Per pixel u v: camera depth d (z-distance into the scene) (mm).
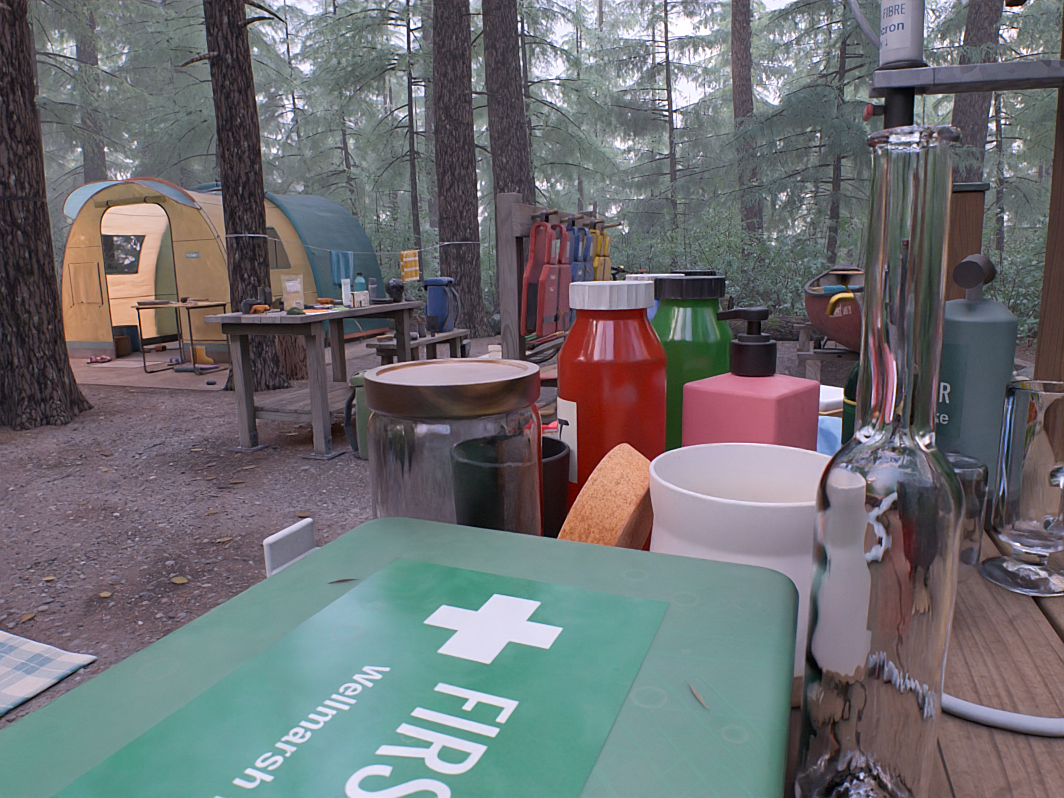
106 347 8272
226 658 226
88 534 2715
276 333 3698
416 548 314
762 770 172
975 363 532
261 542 2604
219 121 5512
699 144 20324
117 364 7772
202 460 3777
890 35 788
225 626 247
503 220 3047
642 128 20024
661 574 283
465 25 9029
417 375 396
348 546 318
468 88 9181
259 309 3683
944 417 552
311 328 3617
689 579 277
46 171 33026
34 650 1848
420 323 5491
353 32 12972
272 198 8658
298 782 169
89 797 163
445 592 270
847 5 11720
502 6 10636
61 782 168
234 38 5412
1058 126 788
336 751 181
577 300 496
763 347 506
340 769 174
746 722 189
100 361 7957
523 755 178
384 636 239
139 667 221
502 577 282
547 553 306
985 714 316
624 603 258
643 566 290
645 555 301
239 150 5541
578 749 180
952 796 275
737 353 515
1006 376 534
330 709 199
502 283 3103
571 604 259
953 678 356
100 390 6101
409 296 4616
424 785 168
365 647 232
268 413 3963
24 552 2538
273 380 5940
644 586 272
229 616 254
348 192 18566
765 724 189
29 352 4707
